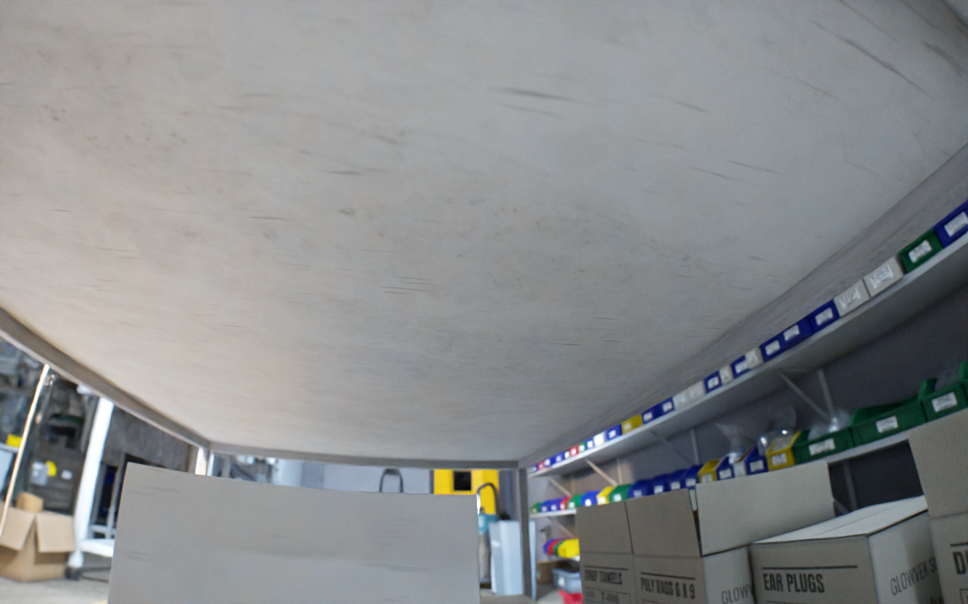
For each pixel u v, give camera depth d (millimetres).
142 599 289
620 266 426
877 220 361
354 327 525
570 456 2675
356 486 4658
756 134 277
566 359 644
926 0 169
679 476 1663
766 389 1458
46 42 170
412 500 413
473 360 632
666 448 2159
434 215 350
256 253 381
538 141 286
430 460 1502
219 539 343
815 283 441
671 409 1695
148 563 308
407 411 883
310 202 327
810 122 263
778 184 322
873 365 1085
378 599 354
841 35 201
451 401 821
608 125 275
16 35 160
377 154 289
